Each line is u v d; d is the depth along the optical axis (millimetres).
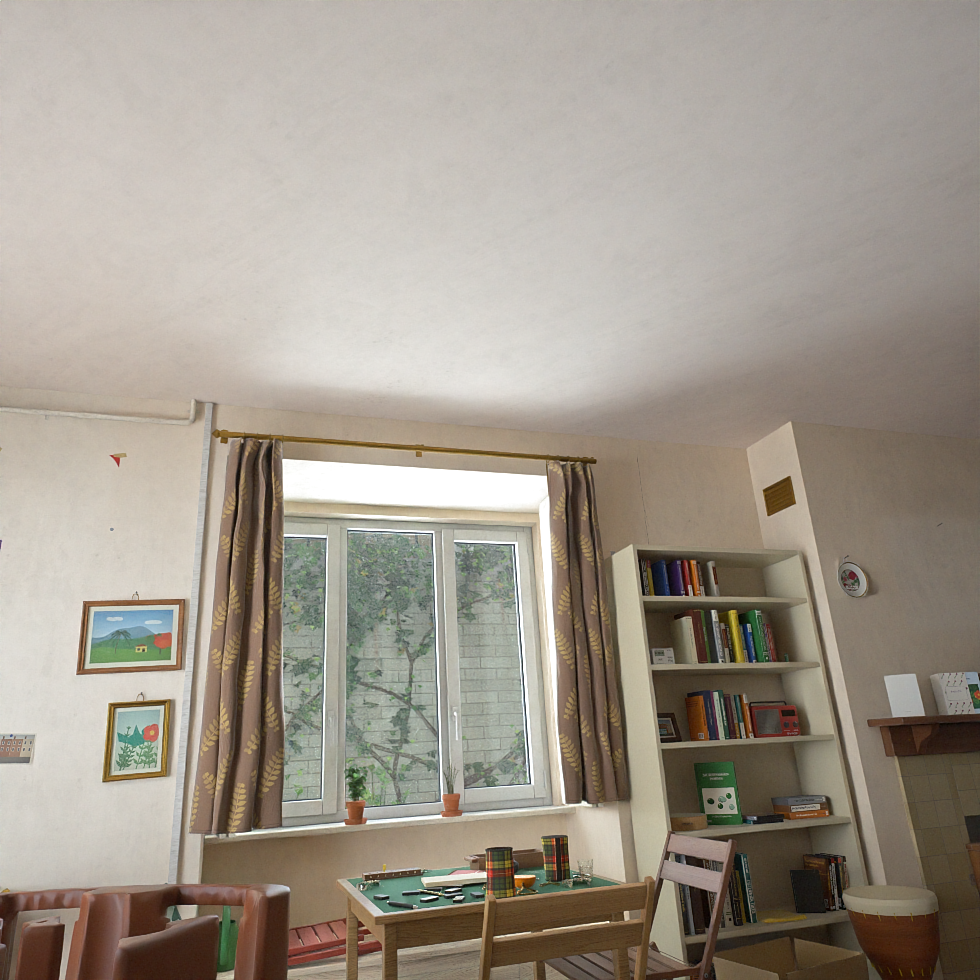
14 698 2586
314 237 2192
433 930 2009
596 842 3269
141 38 1576
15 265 2242
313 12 1541
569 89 1752
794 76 1754
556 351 2889
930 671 3398
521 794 3599
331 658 3537
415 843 3334
